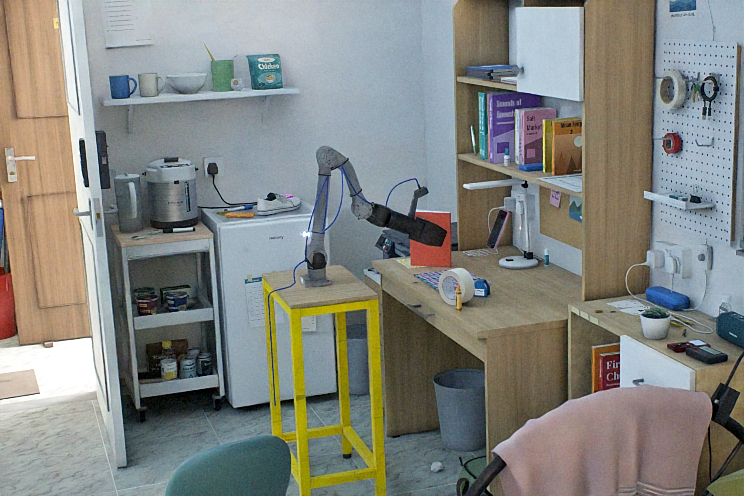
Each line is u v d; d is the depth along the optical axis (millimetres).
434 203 5397
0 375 5539
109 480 4295
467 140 4423
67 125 5850
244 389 4864
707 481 2955
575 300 3753
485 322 3550
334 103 5244
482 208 4503
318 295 3840
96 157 4126
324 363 4958
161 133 5020
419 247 4277
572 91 3449
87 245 4642
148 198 4898
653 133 3526
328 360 4962
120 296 5063
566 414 2667
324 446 4525
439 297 3856
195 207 4915
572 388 3549
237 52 5054
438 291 3932
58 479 4325
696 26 3255
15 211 5855
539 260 4279
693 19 3265
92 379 5440
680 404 2753
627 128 3484
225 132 5109
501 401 3542
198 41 4990
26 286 5948
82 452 4571
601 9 3375
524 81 3752
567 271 4130
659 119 3486
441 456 4383
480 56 4370
